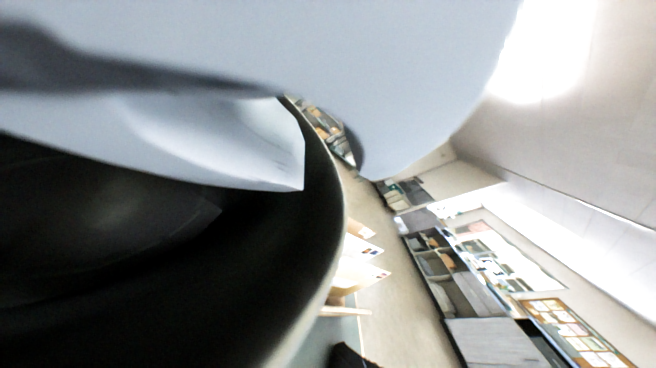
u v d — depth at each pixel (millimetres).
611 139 1397
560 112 1561
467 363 1660
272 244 79
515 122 2085
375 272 290
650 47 920
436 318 2011
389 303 1517
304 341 238
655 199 1472
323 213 88
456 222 6797
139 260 129
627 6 883
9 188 104
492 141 2787
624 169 1490
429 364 1342
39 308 78
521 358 1502
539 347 1496
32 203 109
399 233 3498
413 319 1625
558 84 1404
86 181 137
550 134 1819
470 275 2244
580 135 1573
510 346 1582
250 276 56
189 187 182
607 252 2565
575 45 1148
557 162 2031
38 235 105
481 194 5585
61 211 117
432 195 4224
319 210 93
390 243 2656
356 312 254
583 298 3822
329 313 239
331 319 292
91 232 123
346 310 242
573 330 3585
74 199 126
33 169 116
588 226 2461
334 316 301
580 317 3653
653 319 2942
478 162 3859
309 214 94
